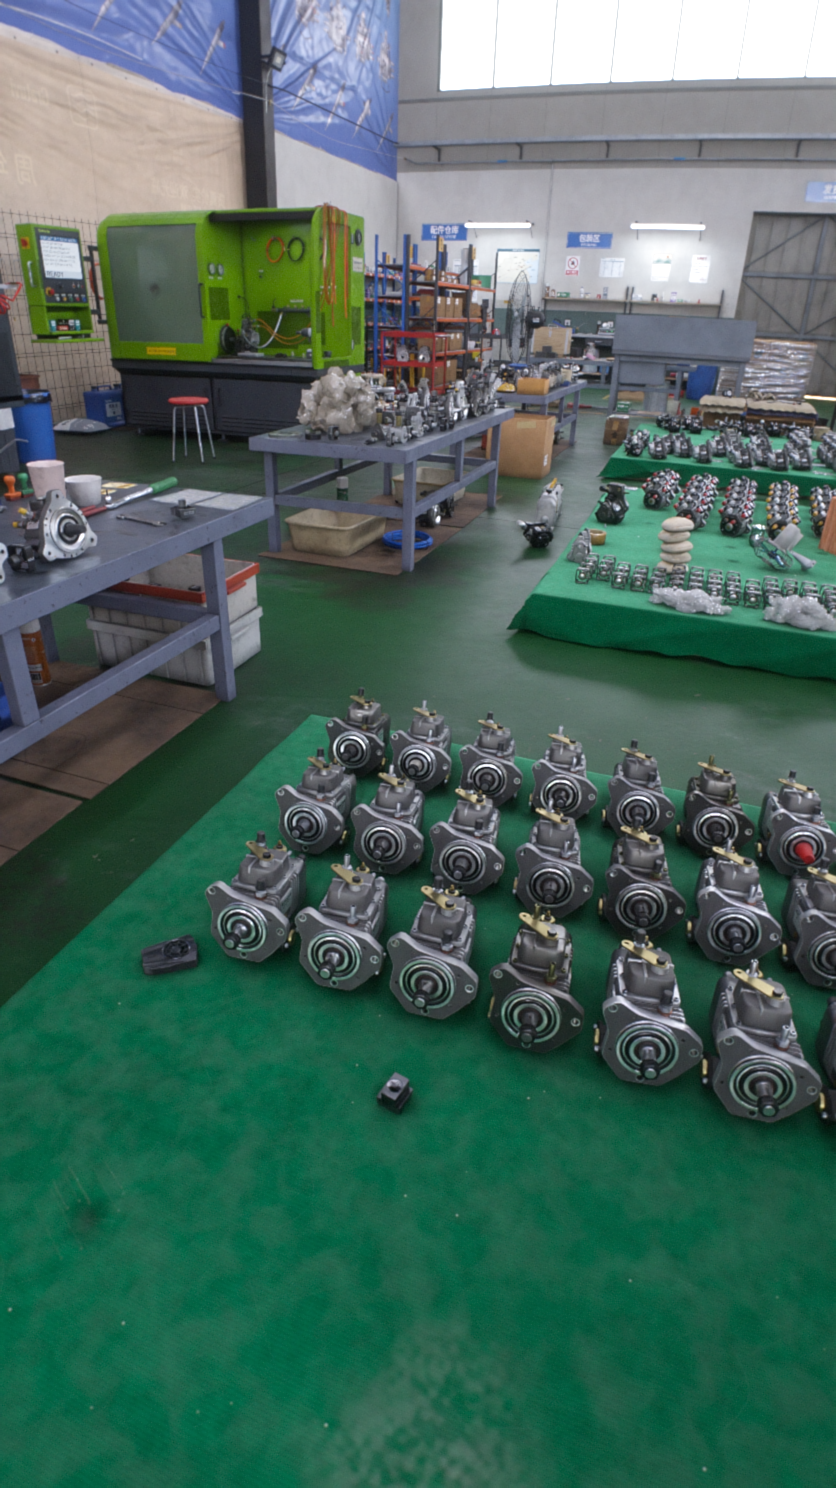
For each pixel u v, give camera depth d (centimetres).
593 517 391.5
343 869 118.6
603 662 265.5
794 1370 73.5
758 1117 96.2
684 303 1282.6
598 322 1353.5
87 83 706.5
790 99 1127.5
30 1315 76.1
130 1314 76.8
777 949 125.6
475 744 160.3
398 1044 107.7
